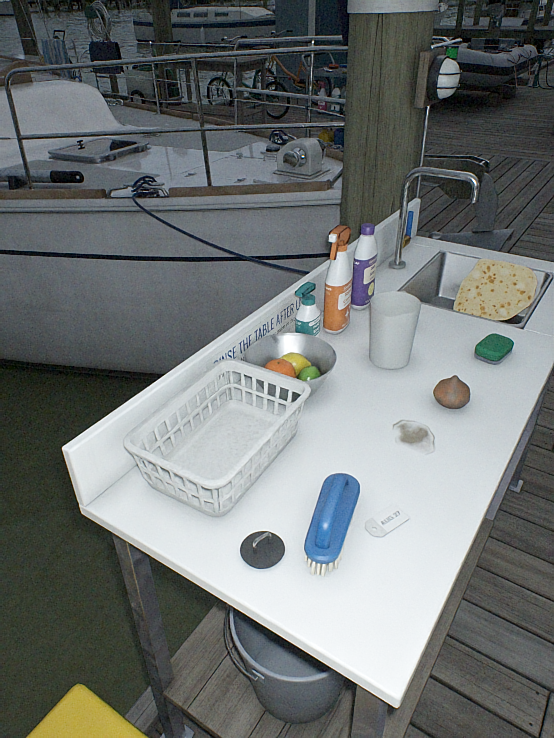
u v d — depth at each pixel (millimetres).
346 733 1243
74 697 1107
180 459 1069
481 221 2930
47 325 3717
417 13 1860
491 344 1337
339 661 752
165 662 1285
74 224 3214
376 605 817
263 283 3383
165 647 1265
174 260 3270
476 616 1773
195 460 1066
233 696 1310
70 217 3193
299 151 3113
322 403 1211
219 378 1210
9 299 3603
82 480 951
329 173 3275
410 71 1947
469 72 7991
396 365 1327
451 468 1043
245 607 824
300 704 1178
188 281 3350
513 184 5496
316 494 995
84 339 3762
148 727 1482
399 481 1018
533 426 2037
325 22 9634
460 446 1092
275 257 3259
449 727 1514
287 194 3007
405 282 1697
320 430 1138
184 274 3322
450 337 1428
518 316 1843
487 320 1502
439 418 1163
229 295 3422
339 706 1289
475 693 1584
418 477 1025
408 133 2061
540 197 5155
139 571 1088
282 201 3022
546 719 1528
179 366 1104
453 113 8478
